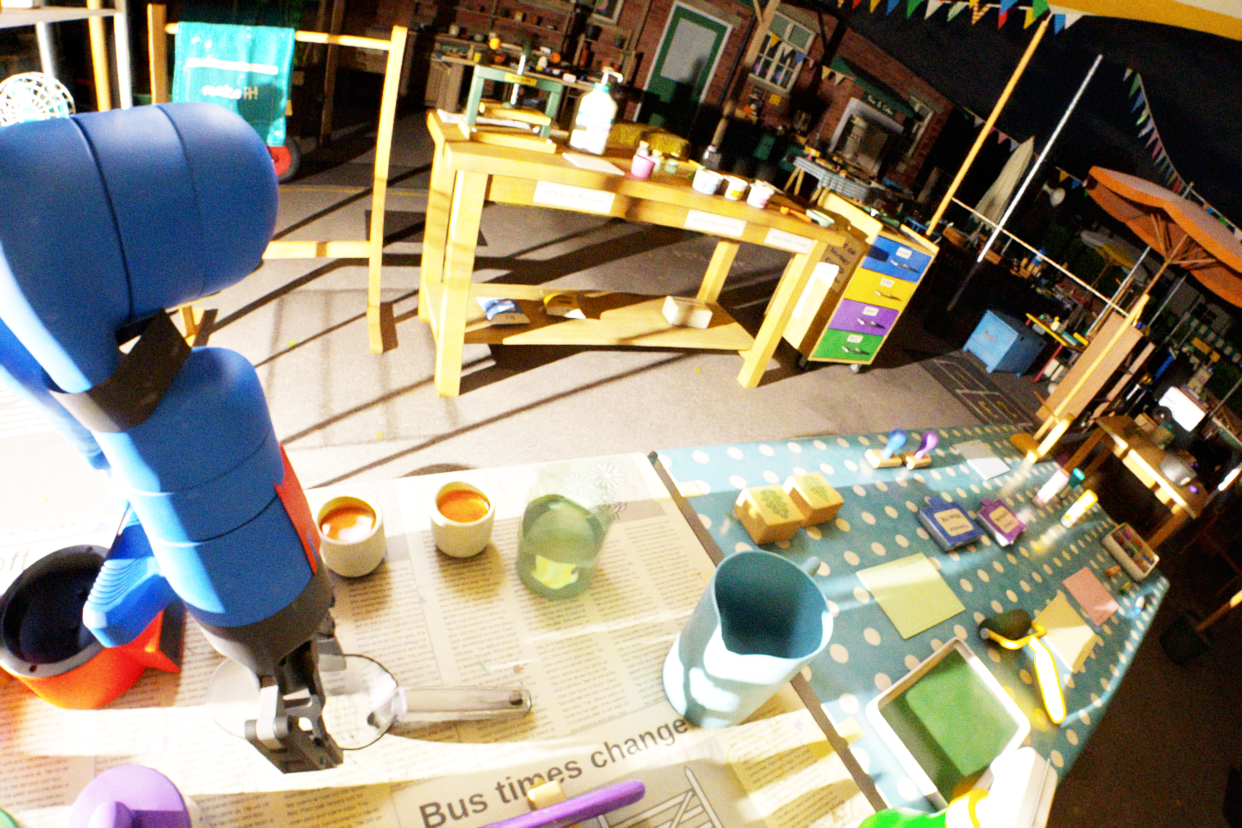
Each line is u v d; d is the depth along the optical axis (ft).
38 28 2.181
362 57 13.026
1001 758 0.927
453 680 1.255
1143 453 6.451
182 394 0.446
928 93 27.443
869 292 8.311
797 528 2.115
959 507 2.798
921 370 12.105
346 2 12.327
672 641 1.609
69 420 0.919
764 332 7.454
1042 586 2.684
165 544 0.506
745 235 5.884
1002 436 4.143
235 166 0.382
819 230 6.170
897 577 2.233
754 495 2.072
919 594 2.207
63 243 0.256
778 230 6.052
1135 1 4.882
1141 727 5.771
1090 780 4.794
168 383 0.421
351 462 4.307
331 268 6.344
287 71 3.262
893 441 2.783
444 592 1.421
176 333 0.426
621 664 1.487
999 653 2.137
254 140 0.400
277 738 0.660
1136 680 6.507
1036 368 19.118
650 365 7.421
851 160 27.219
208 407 0.474
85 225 0.268
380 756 1.046
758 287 11.823
